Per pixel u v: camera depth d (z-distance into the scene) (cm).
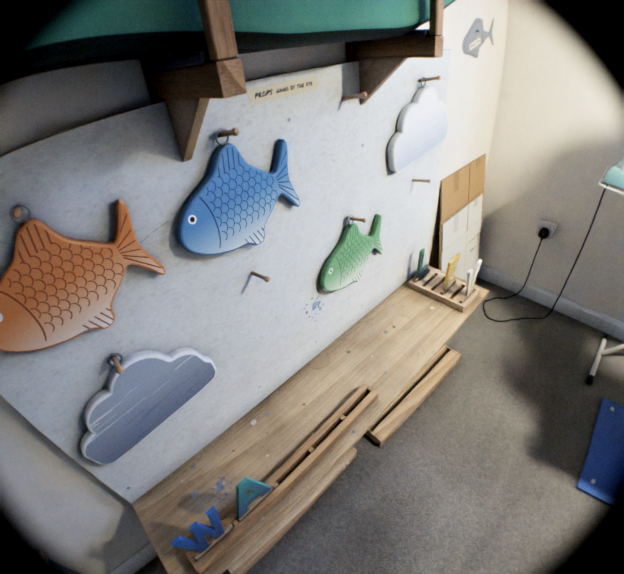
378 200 104.5
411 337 119.8
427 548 99.2
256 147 66.6
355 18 48.9
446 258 158.2
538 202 155.6
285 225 81.2
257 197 68.9
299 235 86.1
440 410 138.0
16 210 37.7
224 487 85.5
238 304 81.2
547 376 142.9
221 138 60.6
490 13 111.5
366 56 71.9
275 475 84.0
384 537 103.7
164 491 85.6
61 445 62.1
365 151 90.4
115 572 93.1
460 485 113.4
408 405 136.5
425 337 119.0
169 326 69.9
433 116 101.8
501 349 158.5
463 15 100.3
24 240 43.0
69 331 52.7
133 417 69.2
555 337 159.4
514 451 119.6
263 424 99.3
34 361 52.6
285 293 91.8
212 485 86.2
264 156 68.8
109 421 65.2
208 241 64.8
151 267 59.2
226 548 72.4
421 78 91.9
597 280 150.0
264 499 79.5
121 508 85.4
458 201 151.0
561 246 156.9
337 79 73.1
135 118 49.0
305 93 68.9
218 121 58.7
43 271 46.4
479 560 93.5
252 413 102.6
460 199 151.8
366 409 98.9
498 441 123.8
